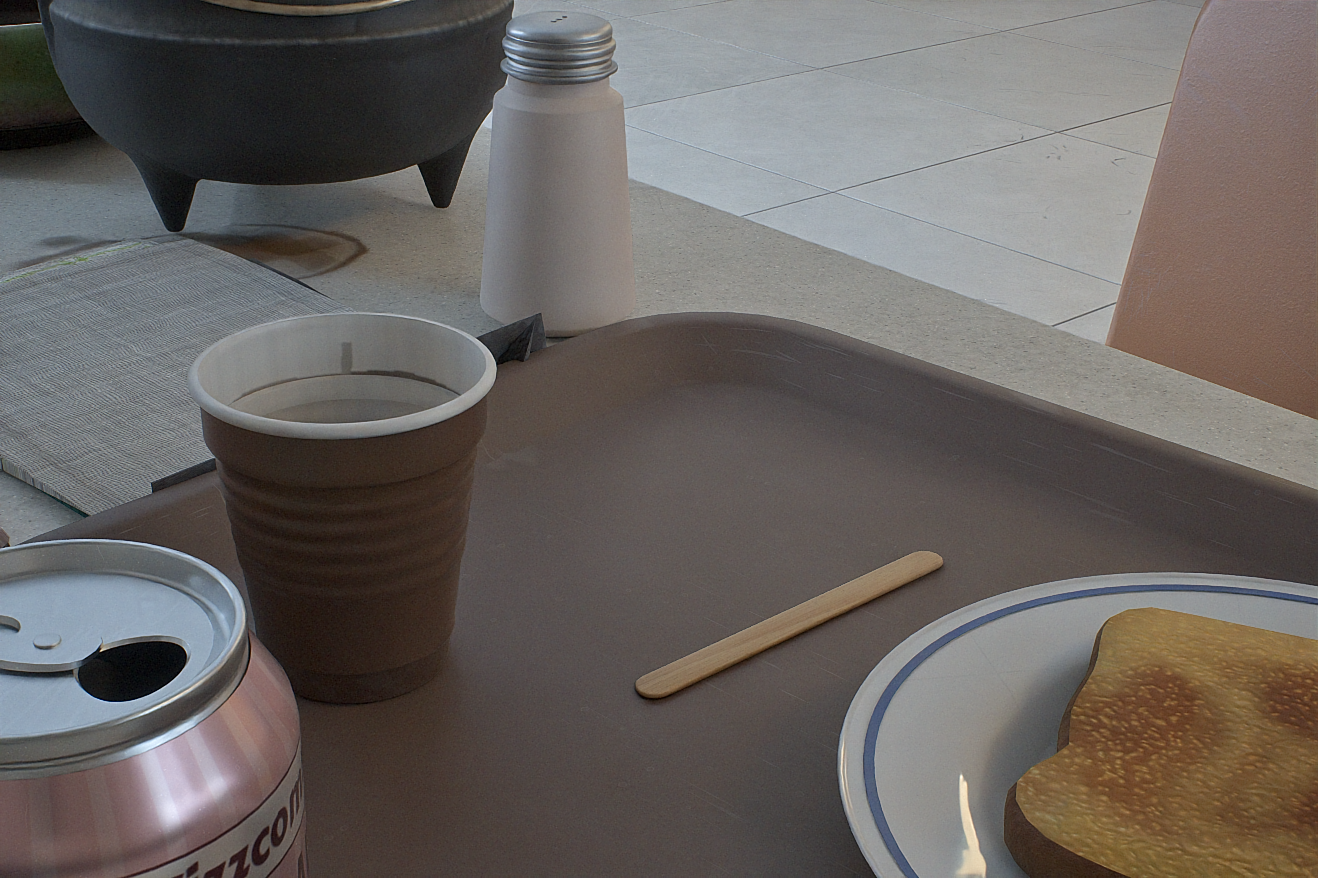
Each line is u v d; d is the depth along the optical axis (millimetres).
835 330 682
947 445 580
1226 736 391
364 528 414
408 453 408
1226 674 413
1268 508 522
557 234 646
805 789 416
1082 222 3215
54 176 829
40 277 692
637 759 424
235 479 418
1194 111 1093
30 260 726
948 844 371
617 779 417
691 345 628
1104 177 3466
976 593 498
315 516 412
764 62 4230
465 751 426
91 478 541
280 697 263
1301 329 1042
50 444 561
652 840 397
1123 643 424
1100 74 4204
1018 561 515
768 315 694
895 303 709
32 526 528
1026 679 430
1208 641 426
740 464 568
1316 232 1033
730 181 3385
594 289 657
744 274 734
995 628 446
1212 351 1090
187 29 687
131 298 673
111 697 262
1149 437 553
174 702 241
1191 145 1096
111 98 713
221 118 699
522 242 650
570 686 452
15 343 632
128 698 265
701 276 731
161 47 691
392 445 405
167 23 689
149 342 636
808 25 4595
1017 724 419
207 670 247
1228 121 1075
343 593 423
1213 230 1086
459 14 724
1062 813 364
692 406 607
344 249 749
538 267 651
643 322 629
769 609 488
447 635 450
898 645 434
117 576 276
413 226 778
